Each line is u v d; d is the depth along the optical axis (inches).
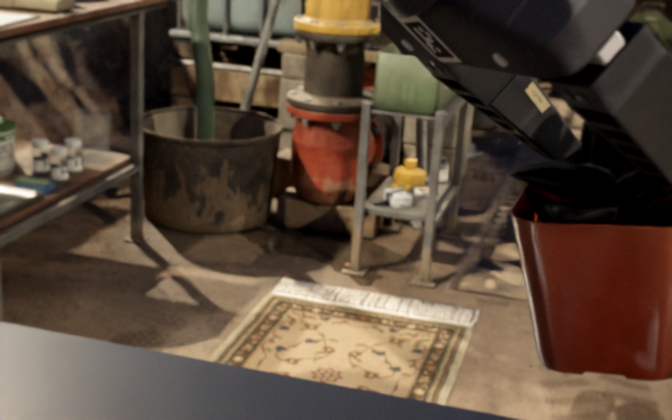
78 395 34.05
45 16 100.71
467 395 96.10
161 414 33.23
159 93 199.69
